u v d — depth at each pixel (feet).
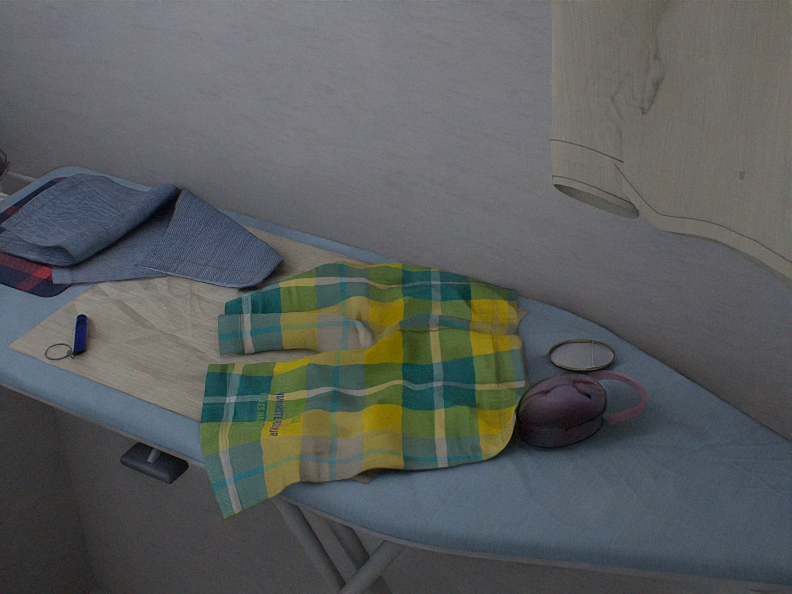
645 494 3.522
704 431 3.718
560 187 3.713
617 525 3.433
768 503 3.473
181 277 4.470
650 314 4.239
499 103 4.145
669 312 4.196
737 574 3.336
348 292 4.254
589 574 4.979
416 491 3.572
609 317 4.332
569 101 3.512
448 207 4.462
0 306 4.389
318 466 3.639
